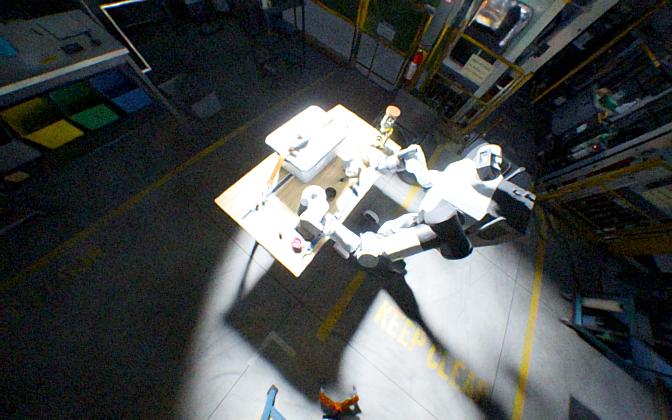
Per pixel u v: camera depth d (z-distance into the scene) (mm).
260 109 2298
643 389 1745
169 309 1332
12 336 1101
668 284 1961
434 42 1997
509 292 1915
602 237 2408
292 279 1585
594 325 1656
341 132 1012
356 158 1142
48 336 1137
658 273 2026
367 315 1578
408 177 2292
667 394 1769
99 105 1383
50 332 1147
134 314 1277
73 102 1448
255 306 1451
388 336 1539
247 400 1212
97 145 1410
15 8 1760
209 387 1201
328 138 972
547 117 3364
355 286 1658
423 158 809
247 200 990
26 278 1230
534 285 2008
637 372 1809
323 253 1726
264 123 2218
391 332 1556
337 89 2739
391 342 1525
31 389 1029
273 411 1089
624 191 2002
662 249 1940
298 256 924
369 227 1714
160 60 2337
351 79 2911
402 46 4940
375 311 1603
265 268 1580
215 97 2014
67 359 1114
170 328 1288
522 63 1943
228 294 1448
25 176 1204
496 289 1901
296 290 1556
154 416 1093
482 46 1853
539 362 1672
